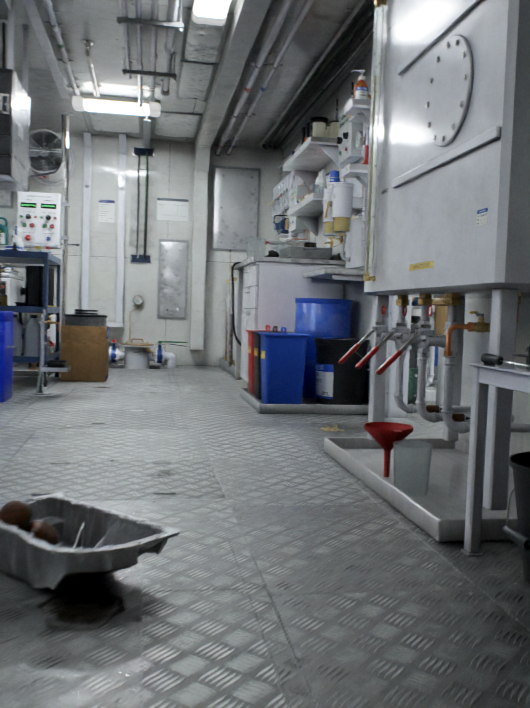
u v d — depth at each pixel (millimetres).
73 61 4706
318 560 1629
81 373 5366
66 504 1676
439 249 2147
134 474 2413
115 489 2205
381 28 2677
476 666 1155
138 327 7141
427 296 2493
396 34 2568
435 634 1267
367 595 1434
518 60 1760
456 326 1987
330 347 4088
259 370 4263
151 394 4687
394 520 1970
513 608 1394
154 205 7092
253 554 1655
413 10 2406
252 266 4952
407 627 1292
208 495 2171
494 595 1457
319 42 4395
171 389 5019
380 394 2841
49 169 6892
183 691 1051
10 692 1033
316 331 4434
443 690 1077
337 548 1718
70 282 7006
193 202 7115
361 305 4512
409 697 1054
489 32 1861
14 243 5122
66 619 1280
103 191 7003
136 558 1399
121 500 2082
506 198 1782
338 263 4861
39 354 4930
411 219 2380
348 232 4795
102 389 4878
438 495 2209
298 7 3902
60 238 6235
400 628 1287
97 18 4142
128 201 7048
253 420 3708
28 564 1427
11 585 1426
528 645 1237
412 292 2388
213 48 4486
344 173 4052
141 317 7140
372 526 1907
